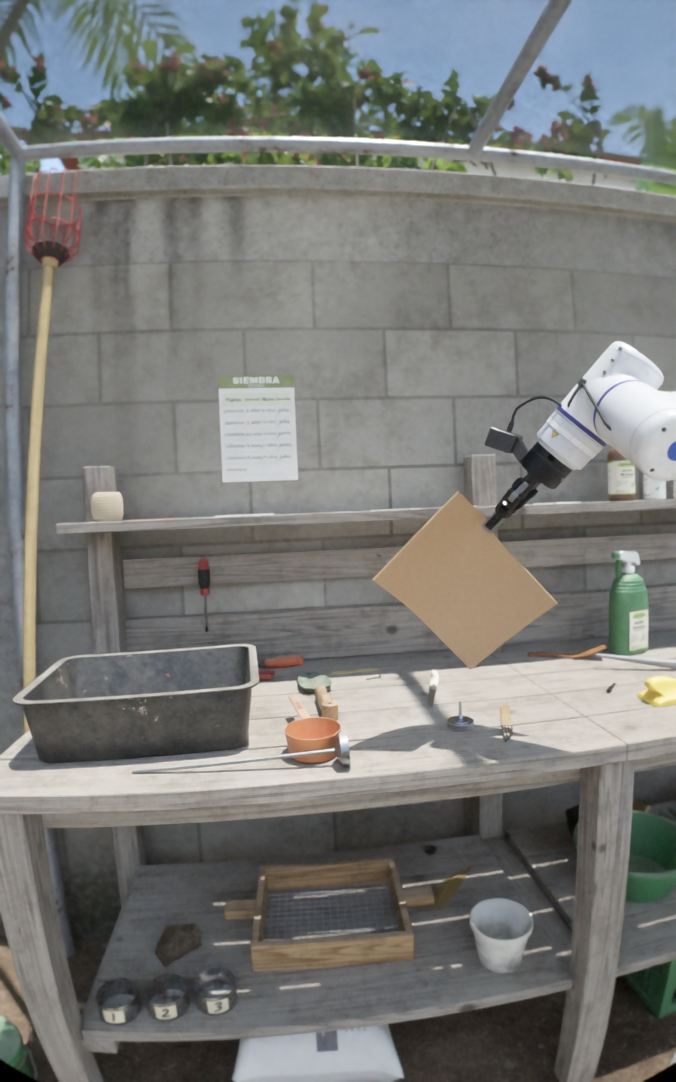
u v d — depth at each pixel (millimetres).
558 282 1599
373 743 955
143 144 1376
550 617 1600
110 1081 985
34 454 1238
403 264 1544
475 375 1576
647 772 1677
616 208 1583
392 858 1321
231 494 1506
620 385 757
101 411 1460
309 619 1519
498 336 1581
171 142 1383
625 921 1099
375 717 1075
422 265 1550
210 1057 1094
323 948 1038
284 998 960
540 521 1610
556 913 1185
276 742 973
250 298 1498
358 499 1546
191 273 1477
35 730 875
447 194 1523
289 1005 943
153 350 1472
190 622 1482
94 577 1383
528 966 1005
